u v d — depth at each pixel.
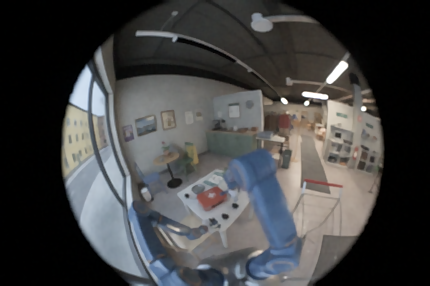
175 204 1.673
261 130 2.996
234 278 0.159
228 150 3.423
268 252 0.212
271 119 4.090
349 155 1.385
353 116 1.056
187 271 0.127
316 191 1.404
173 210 1.525
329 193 1.174
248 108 3.014
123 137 1.701
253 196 0.210
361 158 0.907
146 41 0.668
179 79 2.539
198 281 0.098
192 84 2.961
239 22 0.697
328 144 2.109
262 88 6.567
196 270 0.161
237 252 0.304
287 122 3.685
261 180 0.210
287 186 1.828
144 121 2.102
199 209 0.806
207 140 3.956
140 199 1.569
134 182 1.833
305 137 5.222
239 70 3.410
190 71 2.720
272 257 0.147
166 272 0.091
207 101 3.659
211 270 0.190
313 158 2.668
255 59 2.315
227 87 4.348
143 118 2.058
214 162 3.286
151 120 2.260
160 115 2.442
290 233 0.152
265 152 0.233
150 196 1.706
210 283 0.108
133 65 1.223
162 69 1.978
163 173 2.793
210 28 0.884
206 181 1.202
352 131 1.252
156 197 1.806
